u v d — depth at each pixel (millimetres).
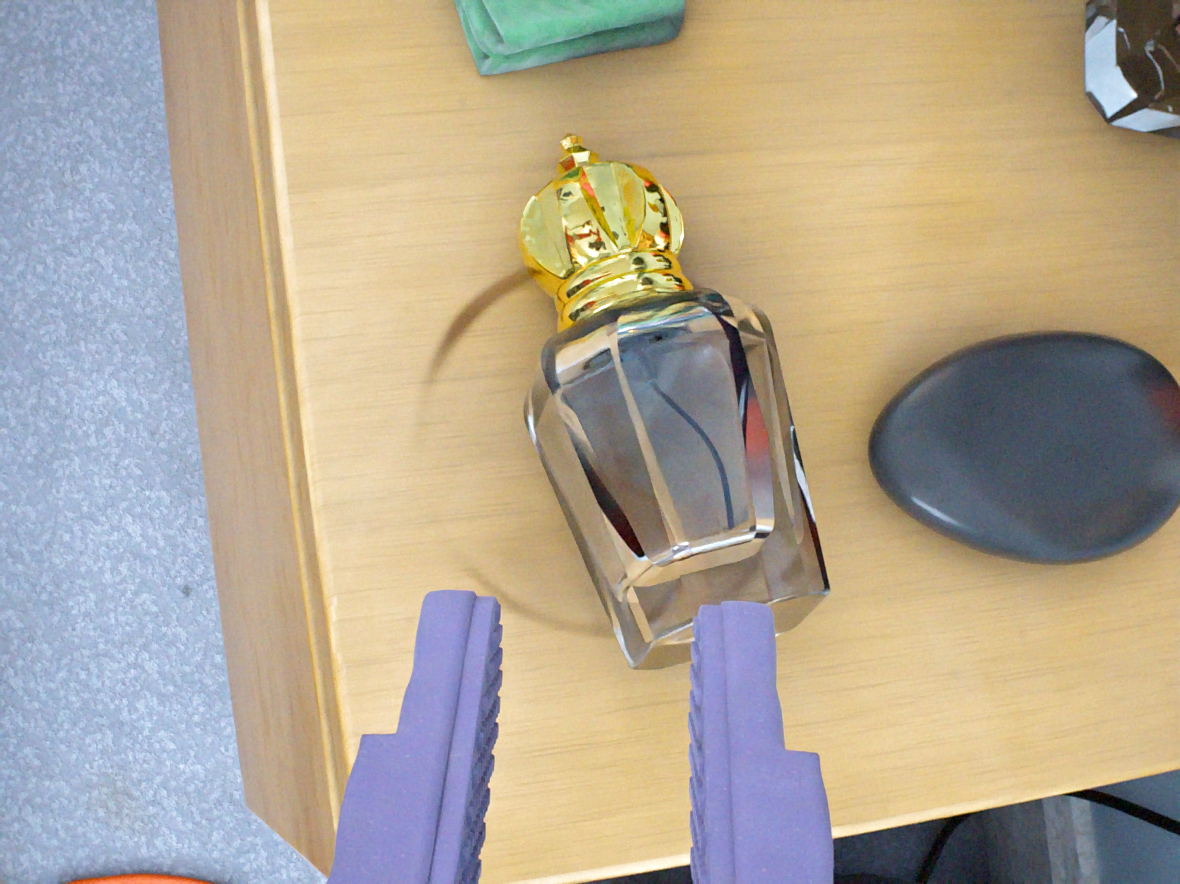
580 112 463
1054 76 495
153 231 994
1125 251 493
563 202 424
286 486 471
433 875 234
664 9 453
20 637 952
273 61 447
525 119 460
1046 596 475
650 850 444
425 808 244
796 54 478
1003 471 452
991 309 482
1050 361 459
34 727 948
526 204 457
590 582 449
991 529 453
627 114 466
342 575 436
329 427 439
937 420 451
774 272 469
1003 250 484
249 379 549
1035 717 470
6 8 991
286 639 524
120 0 1005
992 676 469
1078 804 966
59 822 945
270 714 624
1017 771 467
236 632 760
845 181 477
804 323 469
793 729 456
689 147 468
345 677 433
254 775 762
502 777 438
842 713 459
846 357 471
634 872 444
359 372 443
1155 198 497
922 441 450
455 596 291
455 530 443
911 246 479
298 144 446
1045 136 492
